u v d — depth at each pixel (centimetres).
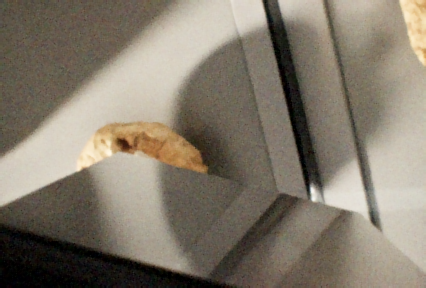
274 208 16.1
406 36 26.8
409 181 28.4
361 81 28.1
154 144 31.2
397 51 27.1
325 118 29.2
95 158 32.6
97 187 12.9
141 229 10.4
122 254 8.7
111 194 12.6
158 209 12.3
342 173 29.6
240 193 17.2
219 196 15.8
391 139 28.3
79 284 8.3
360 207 29.7
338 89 28.6
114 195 12.6
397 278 11.5
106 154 32.2
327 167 29.8
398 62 27.2
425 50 24.6
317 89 29.0
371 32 27.4
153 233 10.3
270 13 28.0
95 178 13.9
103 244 8.9
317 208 18.1
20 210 9.5
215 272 9.0
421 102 27.3
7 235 8.5
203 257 9.6
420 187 28.3
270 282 9.2
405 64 27.1
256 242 11.6
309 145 29.6
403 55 27.0
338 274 10.7
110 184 13.7
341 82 28.4
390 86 27.7
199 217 12.6
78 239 8.8
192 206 13.6
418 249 29.1
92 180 13.6
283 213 15.7
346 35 27.9
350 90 28.5
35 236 8.6
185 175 18.0
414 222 28.9
